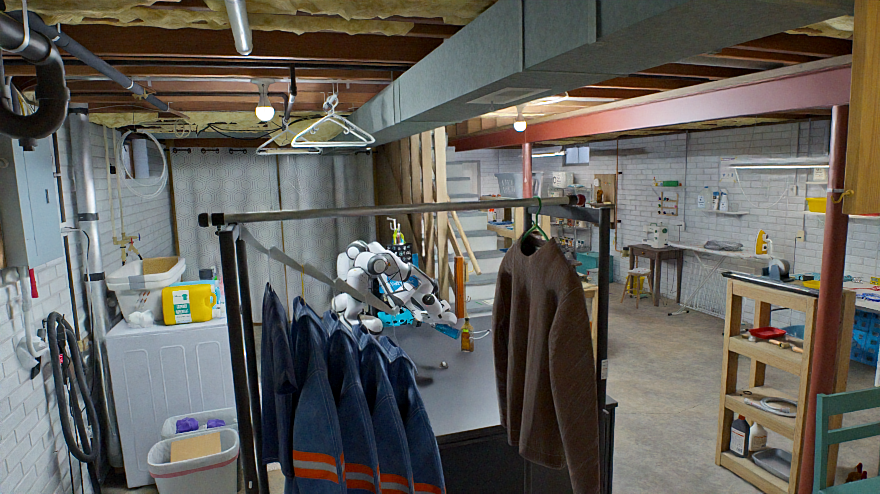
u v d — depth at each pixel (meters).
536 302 1.434
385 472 1.322
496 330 1.685
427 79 1.924
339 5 1.310
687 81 3.022
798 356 2.563
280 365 1.182
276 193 6.032
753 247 5.637
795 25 0.850
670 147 6.729
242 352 1.056
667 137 6.766
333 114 2.515
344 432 1.284
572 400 1.320
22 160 2.110
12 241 2.087
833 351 2.254
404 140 5.408
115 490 2.950
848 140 0.685
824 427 2.068
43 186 2.295
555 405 1.355
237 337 1.045
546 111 4.089
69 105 2.842
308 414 1.238
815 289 2.499
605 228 1.304
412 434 1.364
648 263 7.317
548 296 1.384
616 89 3.337
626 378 4.386
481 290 4.952
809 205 4.749
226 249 1.016
